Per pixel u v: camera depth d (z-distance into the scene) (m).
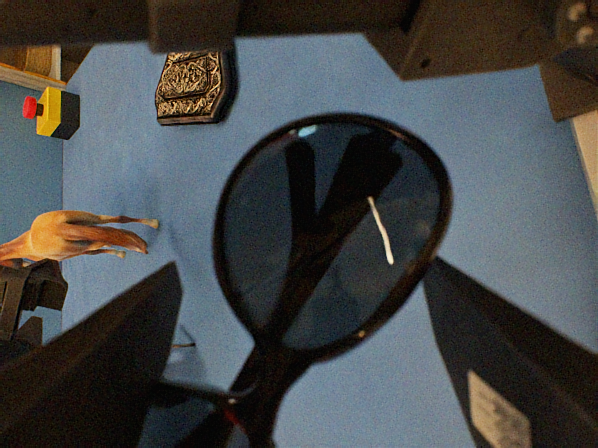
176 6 0.059
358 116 0.104
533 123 0.217
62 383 0.060
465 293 0.077
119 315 0.075
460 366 0.080
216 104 0.405
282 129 0.104
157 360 0.087
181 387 0.083
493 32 0.091
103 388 0.069
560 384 0.053
